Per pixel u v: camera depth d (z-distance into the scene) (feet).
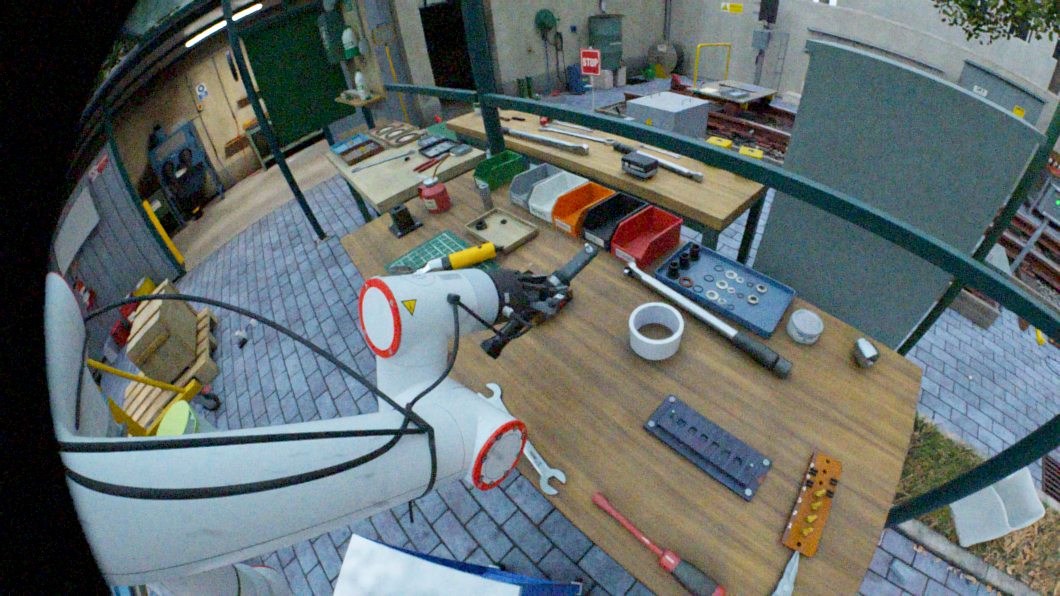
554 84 16.645
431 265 2.498
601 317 2.404
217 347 5.225
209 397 4.047
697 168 4.074
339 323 5.871
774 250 3.799
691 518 1.548
